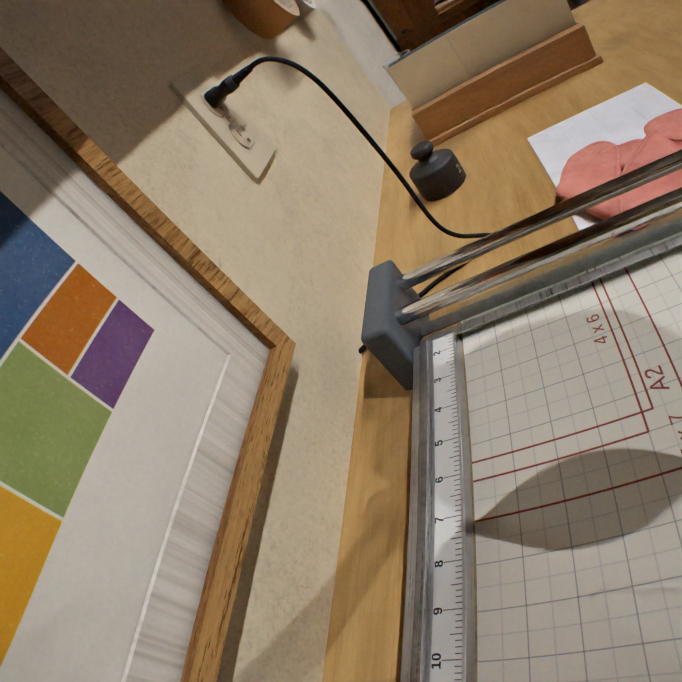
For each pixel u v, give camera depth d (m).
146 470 0.214
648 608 0.163
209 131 0.369
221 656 0.194
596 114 0.480
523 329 0.312
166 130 0.323
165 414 0.236
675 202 0.250
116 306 0.231
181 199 0.314
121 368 0.222
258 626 0.240
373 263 0.566
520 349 0.303
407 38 1.706
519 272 0.306
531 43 0.578
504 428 0.272
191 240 0.310
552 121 0.530
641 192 0.356
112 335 0.223
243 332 0.309
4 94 0.200
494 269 0.314
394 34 1.700
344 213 0.547
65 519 0.170
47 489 0.169
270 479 0.295
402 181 0.417
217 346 0.286
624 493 0.203
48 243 0.205
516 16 0.554
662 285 0.259
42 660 0.139
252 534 0.265
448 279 0.453
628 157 0.385
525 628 0.190
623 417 0.227
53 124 0.216
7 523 0.149
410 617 0.217
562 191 0.407
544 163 0.480
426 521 0.246
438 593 0.217
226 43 0.453
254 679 0.222
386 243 0.579
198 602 0.206
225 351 0.290
